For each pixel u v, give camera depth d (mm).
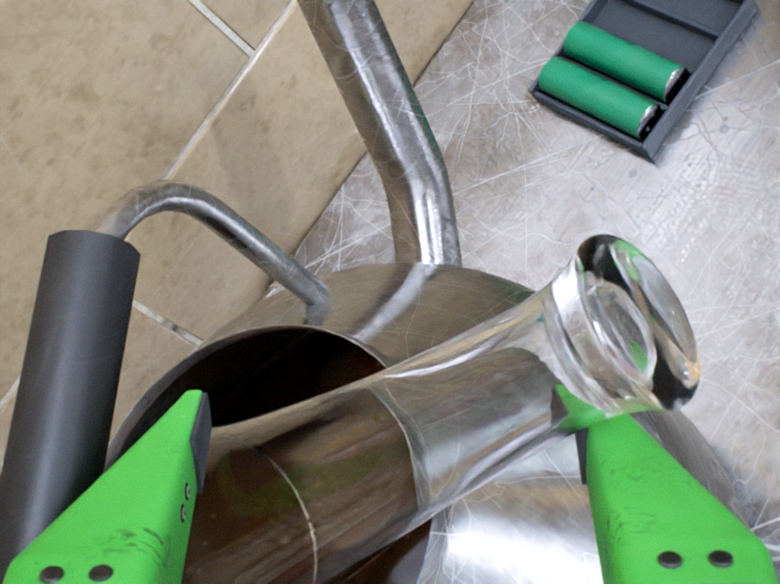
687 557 269
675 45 551
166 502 295
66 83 495
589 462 311
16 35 474
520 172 565
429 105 599
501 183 567
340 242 594
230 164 564
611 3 573
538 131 568
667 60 536
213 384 505
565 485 379
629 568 269
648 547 272
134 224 352
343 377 495
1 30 469
